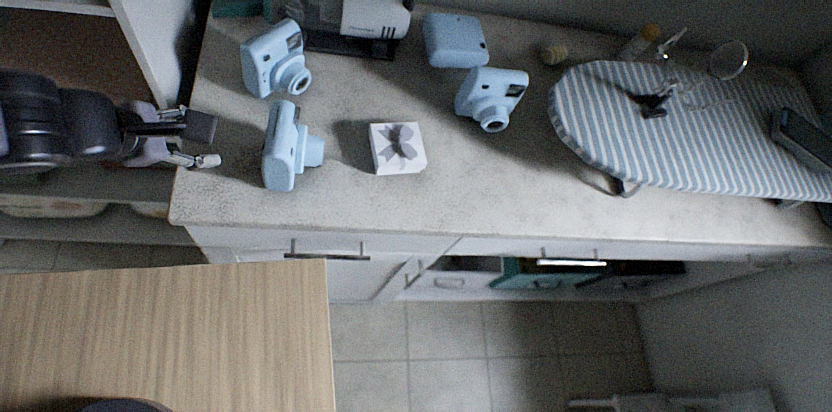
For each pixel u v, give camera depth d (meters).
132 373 0.593
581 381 1.618
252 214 0.687
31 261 1.379
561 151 0.879
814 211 0.978
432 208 0.761
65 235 1.338
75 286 0.621
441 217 0.758
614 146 0.764
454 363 1.545
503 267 1.476
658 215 0.867
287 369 0.640
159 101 0.706
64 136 0.279
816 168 0.855
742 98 0.907
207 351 0.626
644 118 0.810
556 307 1.720
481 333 1.612
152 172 1.124
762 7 1.010
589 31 1.058
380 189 0.754
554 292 1.628
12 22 0.775
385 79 0.856
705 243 0.878
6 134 0.244
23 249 1.388
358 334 1.515
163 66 0.684
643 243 0.860
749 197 0.947
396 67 0.874
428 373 1.512
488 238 0.812
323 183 0.735
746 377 1.310
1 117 0.234
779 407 1.202
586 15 1.030
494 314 1.653
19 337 0.580
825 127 0.997
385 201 0.747
